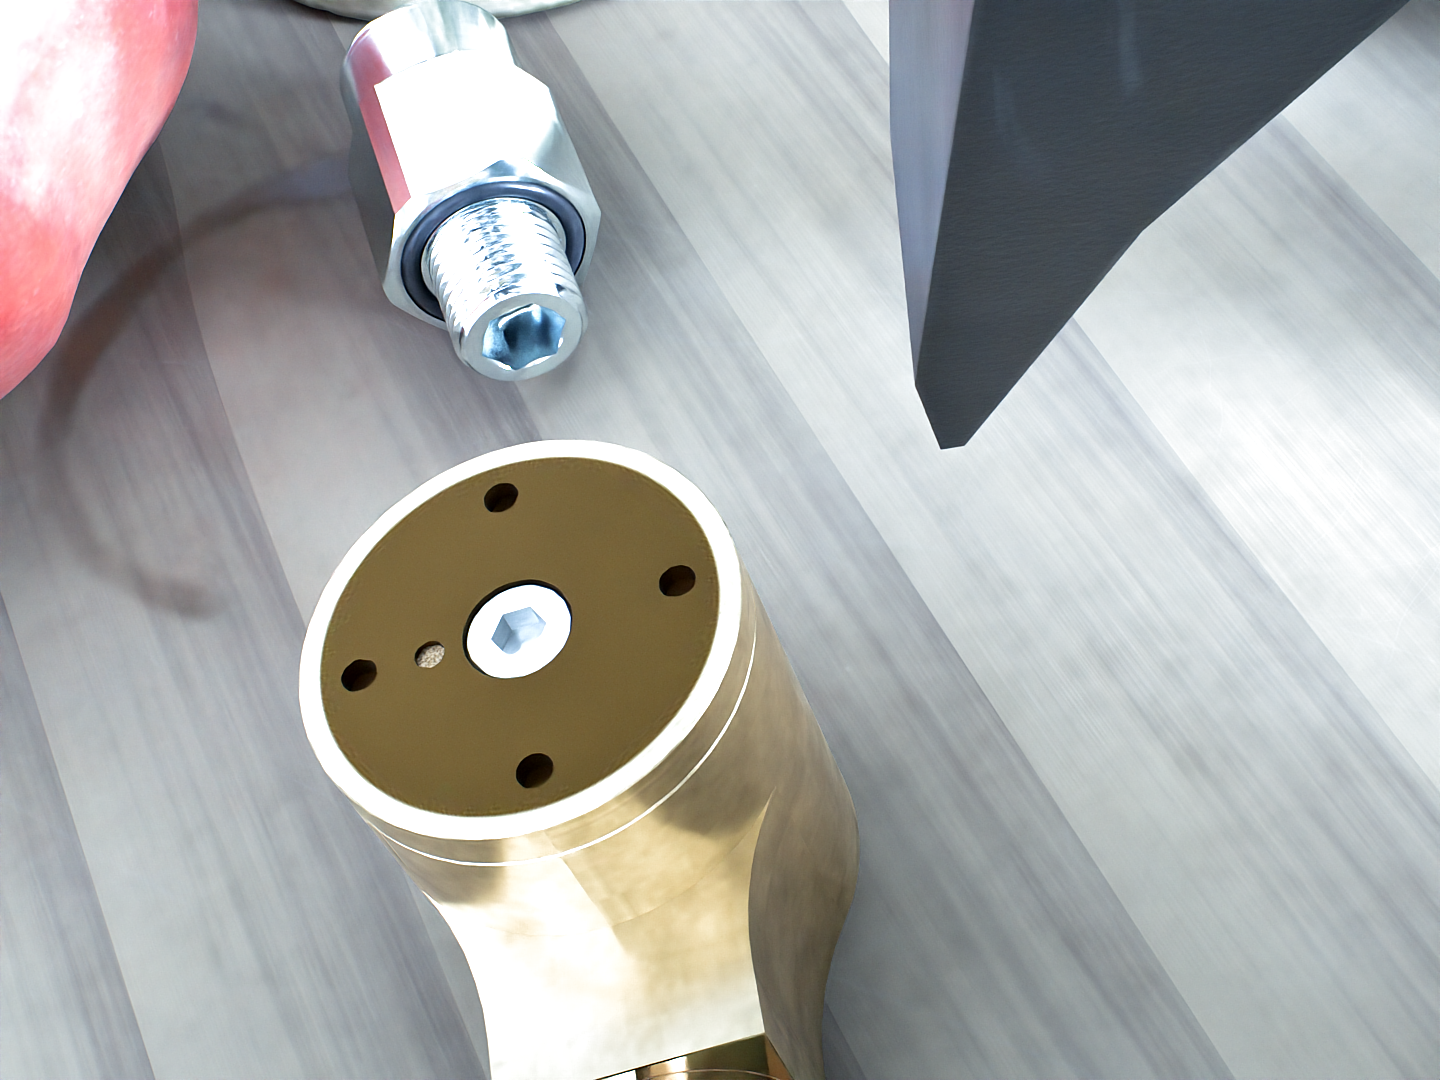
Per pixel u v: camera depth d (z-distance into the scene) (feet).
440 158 0.813
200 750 0.790
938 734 0.727
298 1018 0.723
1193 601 0.732
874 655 0.748
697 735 0.590
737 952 0.609
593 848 0.592
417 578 0.634
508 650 0.624
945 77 0.332
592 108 0.922
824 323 0.832
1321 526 0.737
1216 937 0.668
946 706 0.732
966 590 0.754
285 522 0.838
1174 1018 0.658
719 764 0.604
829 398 0.812
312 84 0.970
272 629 0.812
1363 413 0.757
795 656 0.755
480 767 0.595
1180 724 0.709
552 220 0.829
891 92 0.464
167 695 0.807
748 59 0.917
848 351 0.822
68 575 0.848
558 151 0.835
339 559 0.823
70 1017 0.743
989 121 0.321
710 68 0.919
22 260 0.795
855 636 0.754
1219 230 0.813
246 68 0.985
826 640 0.756
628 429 0.825
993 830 0.704
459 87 0.831
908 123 0.418
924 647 0.746
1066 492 0.766
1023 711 0.724
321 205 0.927
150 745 0.796
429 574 0.634
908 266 0.443
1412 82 0.831
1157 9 0.291
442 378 0.860
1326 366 0.770
